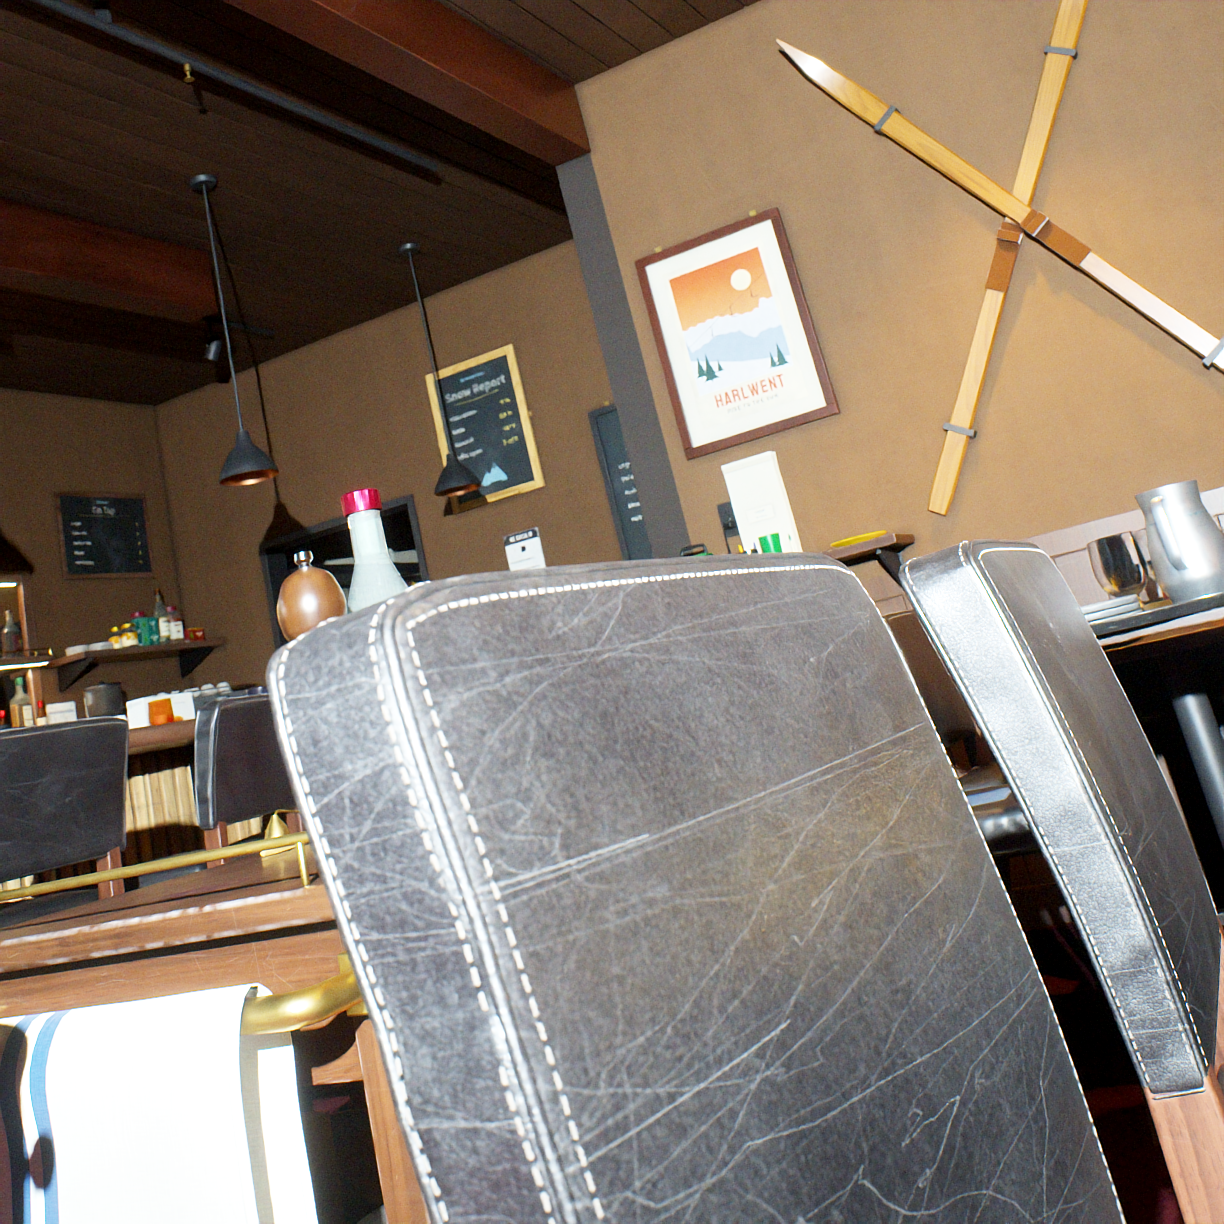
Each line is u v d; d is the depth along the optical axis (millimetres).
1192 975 925
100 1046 917
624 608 559
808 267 4669
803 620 688
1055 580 1268
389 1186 895
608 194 5113
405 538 10004
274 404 7751
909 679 764
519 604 502
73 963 1076
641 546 6467
